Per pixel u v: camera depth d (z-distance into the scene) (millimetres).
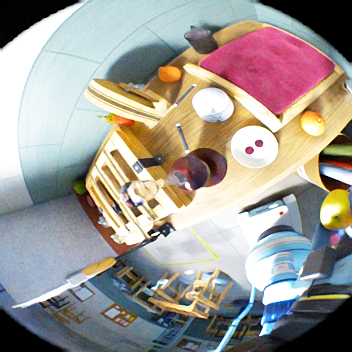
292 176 767
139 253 2178
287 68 106
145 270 2355
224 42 179
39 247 422
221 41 180
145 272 2402
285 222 695
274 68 127
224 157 330
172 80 304
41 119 250
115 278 2126
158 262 1958
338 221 59
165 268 1922
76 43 85
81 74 207
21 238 358
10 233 308
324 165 353
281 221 714
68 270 454
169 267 1851
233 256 1200
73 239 634
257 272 452
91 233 757
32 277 237
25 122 204
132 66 276
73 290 1392
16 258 241
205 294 1643
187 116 349
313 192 664
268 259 446
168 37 181
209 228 1286
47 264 384
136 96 296
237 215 1003
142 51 222
